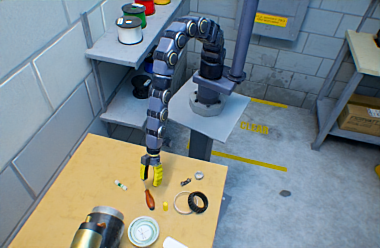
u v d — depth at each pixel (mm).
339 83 2589
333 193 2180
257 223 1963
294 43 2428
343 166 2380
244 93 2947
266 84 2802
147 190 940
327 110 2584
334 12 2171
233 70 1110
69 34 871
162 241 843
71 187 950
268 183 2207
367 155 2488
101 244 706
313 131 2659
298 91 2765
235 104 1306
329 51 2399
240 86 2897
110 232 737
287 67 2609
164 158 1066
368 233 1962
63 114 936
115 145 1094
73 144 1042
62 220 867
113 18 1128
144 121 1198
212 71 1092
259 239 1882
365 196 2180
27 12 687
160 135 821
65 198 920
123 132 1527
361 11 2117
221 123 1210
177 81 2625
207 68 1087
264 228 1940
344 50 2286
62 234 836
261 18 2191
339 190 2203
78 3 880
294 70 2612
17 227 829
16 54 683
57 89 874
